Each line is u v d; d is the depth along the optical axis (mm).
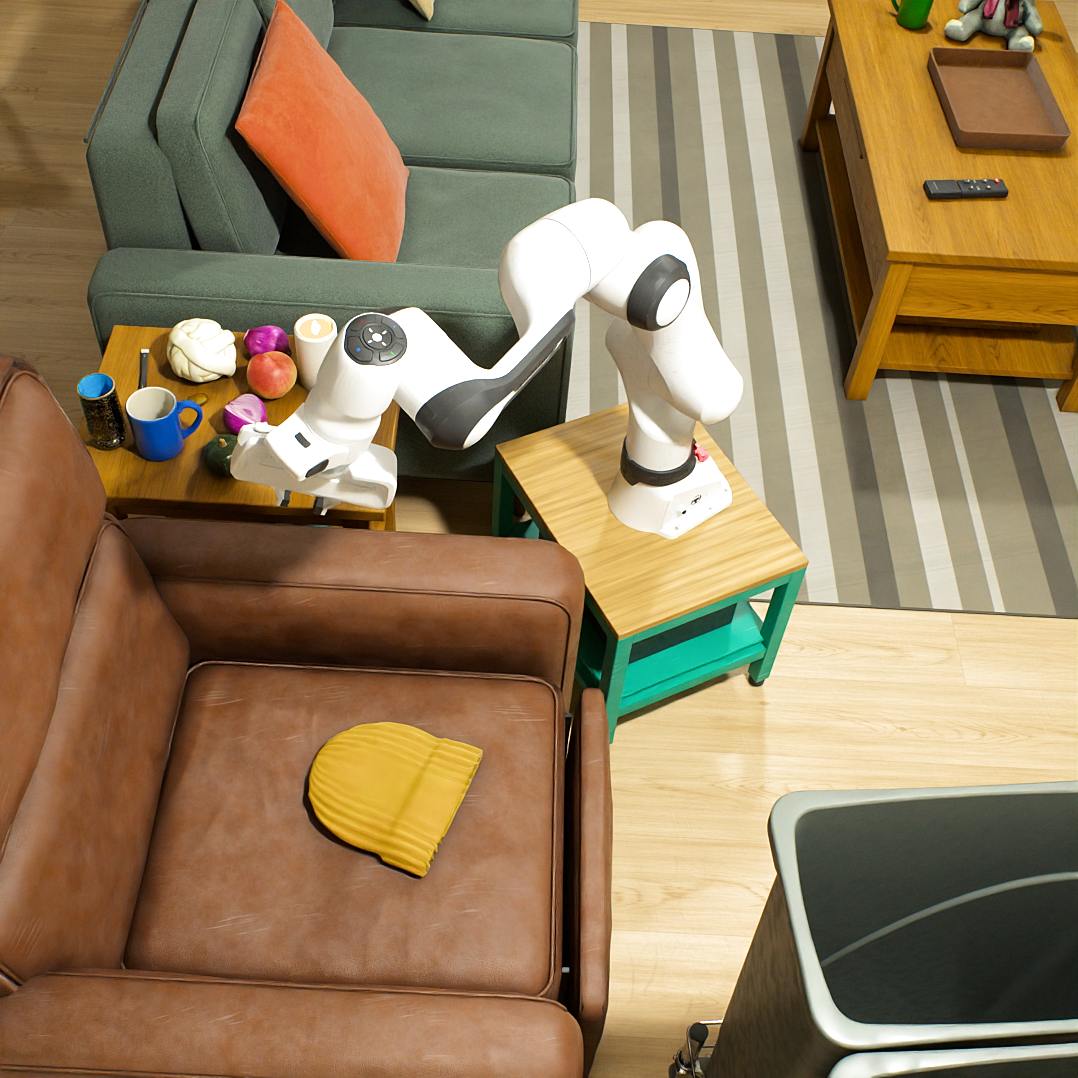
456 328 2341
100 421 2053
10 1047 1480
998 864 1570
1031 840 1526
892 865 1549
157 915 1732
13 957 1498
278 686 1960
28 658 1504
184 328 2182
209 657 2060
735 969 2196
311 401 1483
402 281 2356
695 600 2198
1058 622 2699
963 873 1583
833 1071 1235
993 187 2850
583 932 1777
